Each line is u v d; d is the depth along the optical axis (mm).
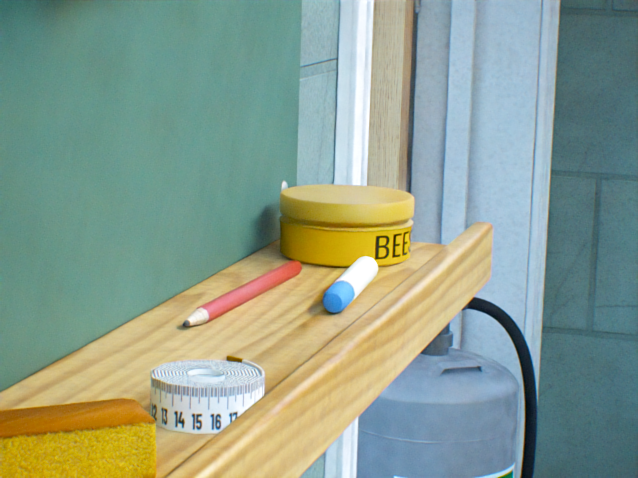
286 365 718
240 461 558
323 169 1160
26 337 677
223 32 878
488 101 2096
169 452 594
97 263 741
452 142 2104
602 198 2188
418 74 2114
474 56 2092
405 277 911
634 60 2149
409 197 953
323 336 772
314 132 1131
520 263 2118
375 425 1943
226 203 905
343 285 826
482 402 1930
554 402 2248
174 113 819
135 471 558
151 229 801
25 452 542
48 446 545
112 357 722
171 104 814
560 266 2217
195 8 835
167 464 581
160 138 803
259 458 579
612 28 2150
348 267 930
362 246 928
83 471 551
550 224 2211
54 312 701
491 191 2113
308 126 1116
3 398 655
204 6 848
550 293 2226
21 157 660
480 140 2106
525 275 2118
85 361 714
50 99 681
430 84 2112
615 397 2225
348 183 1184
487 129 2102
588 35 2160
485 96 2096
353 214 923
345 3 1164
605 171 2181
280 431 601
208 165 872
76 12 699
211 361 654
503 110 2093
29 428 546
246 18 913
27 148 664
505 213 2113
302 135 1104
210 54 862
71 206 710
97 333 747
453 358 1987
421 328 824
